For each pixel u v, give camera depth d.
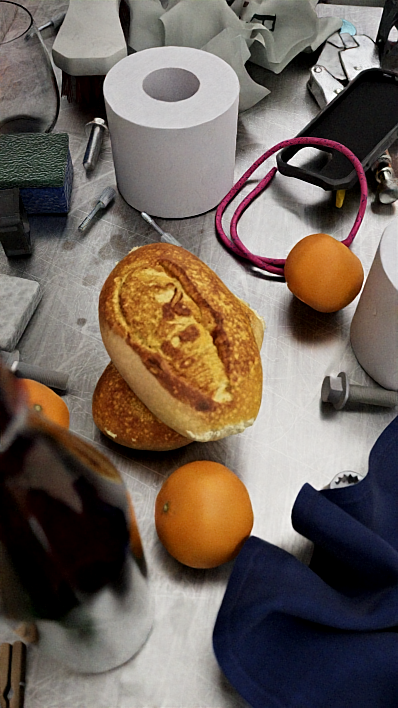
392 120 0.555
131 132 0.472
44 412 0.376
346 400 0.413
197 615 0.357
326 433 0.421
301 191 0.556
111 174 0.568
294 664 0.276
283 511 0.391
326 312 0.464
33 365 0.436
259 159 0.558
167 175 0.496
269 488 0.399
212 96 0.480
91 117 0.615
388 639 0.279
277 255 0.513
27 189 0.516
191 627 0.353
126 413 0.389
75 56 0.585
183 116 0.466
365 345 0.435
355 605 0.306
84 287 0.493
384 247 0.393
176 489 0.343
